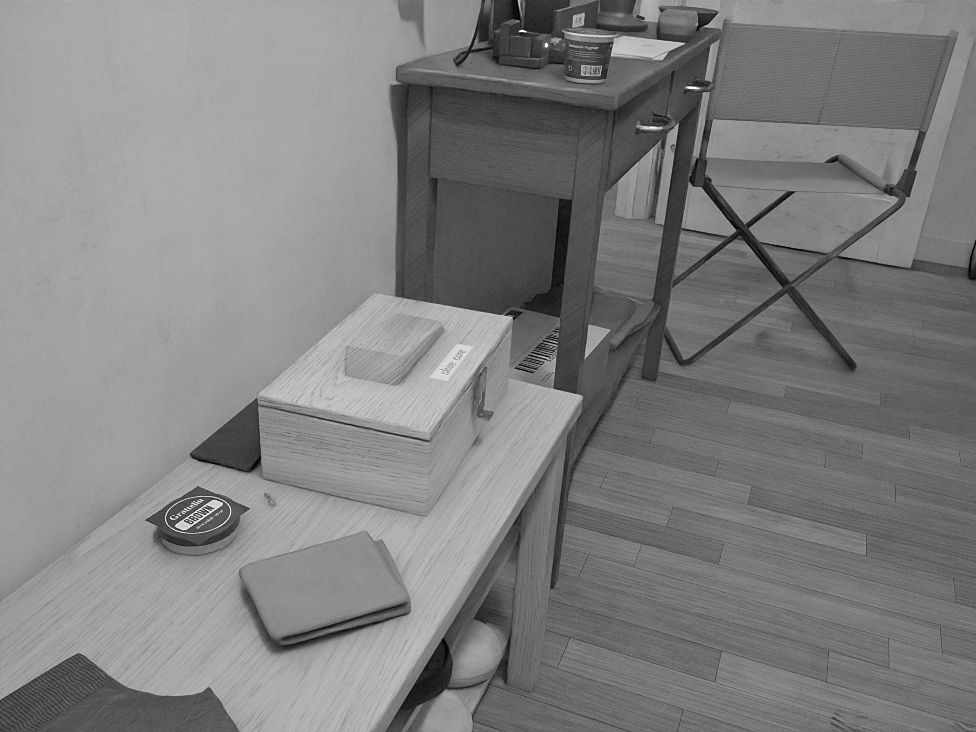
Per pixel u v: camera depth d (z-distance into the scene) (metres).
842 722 1.298
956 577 1.608
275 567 0.787
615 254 3.026
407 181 1.311
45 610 0.755
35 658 0.708
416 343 0.966
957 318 2.701
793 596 1.536
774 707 1.315
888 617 1.503
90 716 0.656
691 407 2.109
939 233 3.115
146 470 0.934
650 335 2.170
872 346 2.481
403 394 0.917
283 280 1.105
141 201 0.844
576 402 1.130
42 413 0.784
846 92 2.035
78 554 0.820
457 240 1.626
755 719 1.294
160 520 0.837
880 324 2.624
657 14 3.075
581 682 1.336
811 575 1.589
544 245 2.173
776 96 2.035
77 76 0.743
